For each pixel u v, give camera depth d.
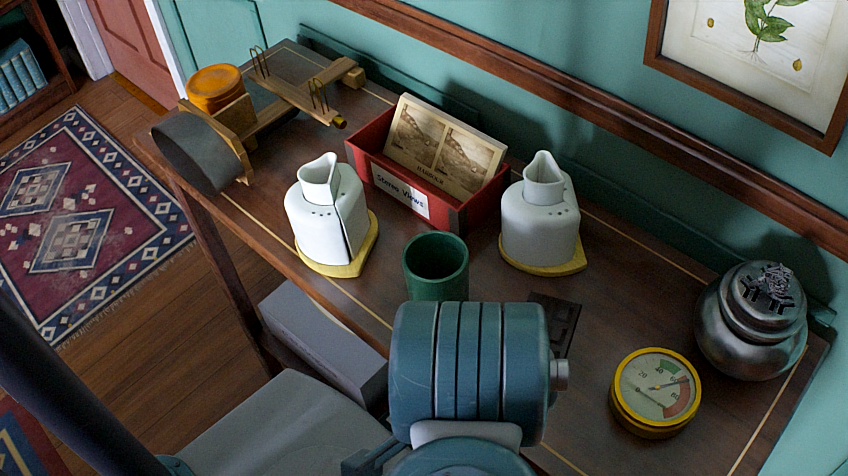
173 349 1.737
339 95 1.072
